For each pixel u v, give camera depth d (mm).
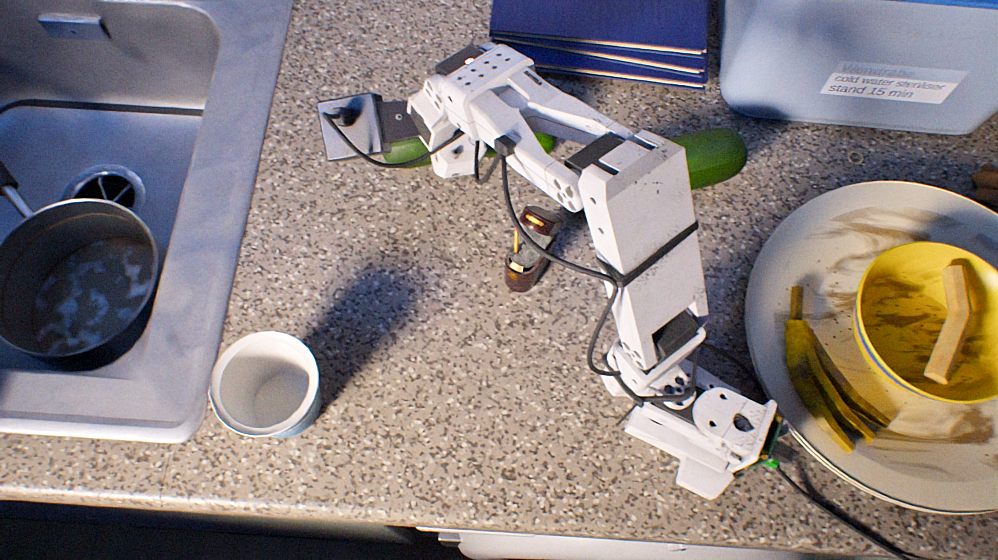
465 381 574
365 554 1380
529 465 551
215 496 539
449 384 573
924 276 581
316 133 658
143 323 690
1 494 543
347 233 621
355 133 514
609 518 537
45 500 553
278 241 617
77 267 776
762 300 574
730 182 645
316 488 542
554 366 580
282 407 563
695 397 506
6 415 556
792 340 554
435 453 553
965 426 553
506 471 549
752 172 649
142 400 562
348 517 540
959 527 538
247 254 613
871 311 581
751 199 639
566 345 586
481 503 540
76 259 779
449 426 561
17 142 838
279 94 673
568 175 390
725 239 624
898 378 518
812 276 593
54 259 767
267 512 541
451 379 575
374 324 591
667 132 663
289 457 551
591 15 658
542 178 409
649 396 490
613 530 536
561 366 580
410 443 556
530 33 650
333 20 706
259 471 546
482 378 575
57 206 717
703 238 624
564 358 582
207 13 705
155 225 801
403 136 523
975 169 653
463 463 551
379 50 693
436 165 559
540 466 551
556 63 664
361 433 558
